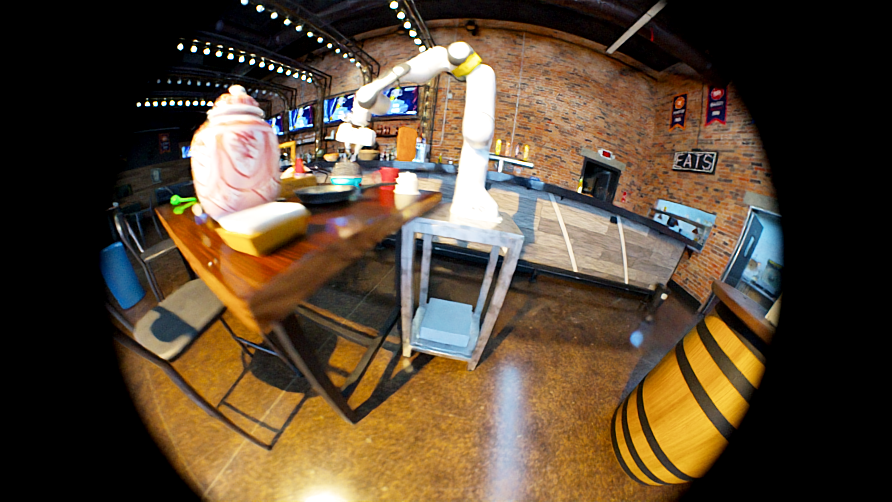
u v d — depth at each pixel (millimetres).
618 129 2969
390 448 554
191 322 264
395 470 469
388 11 2310
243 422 413
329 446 494
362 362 718
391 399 774
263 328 143
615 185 3604
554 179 4072
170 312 244
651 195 2996
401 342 1121
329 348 969
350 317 1236
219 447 251
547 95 3187
